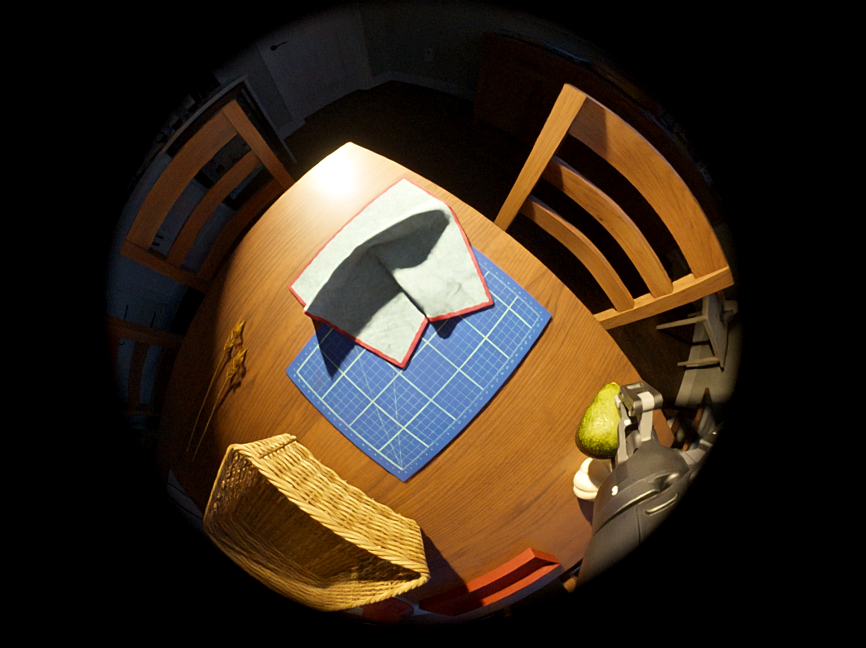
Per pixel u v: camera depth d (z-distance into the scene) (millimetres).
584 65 439
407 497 223
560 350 258
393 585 111
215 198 301
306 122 1422
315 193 312
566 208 1157
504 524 206
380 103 1428
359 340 261
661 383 905
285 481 146
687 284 179
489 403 248
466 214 297
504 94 890
